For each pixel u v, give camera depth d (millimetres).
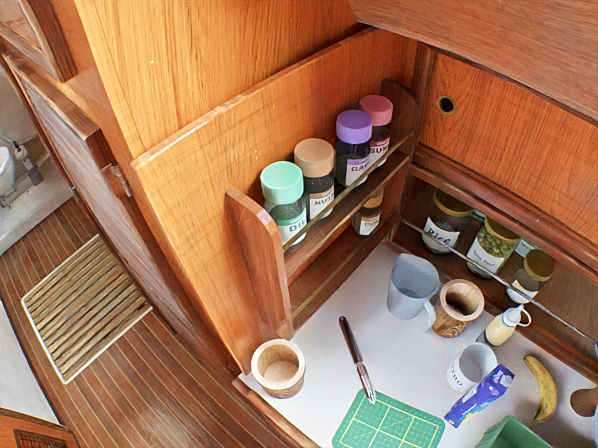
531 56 278
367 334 701
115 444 1309
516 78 319
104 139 320
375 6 367
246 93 312
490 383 463
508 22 260
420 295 747
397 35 442
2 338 1405
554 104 364
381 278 780
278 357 653
